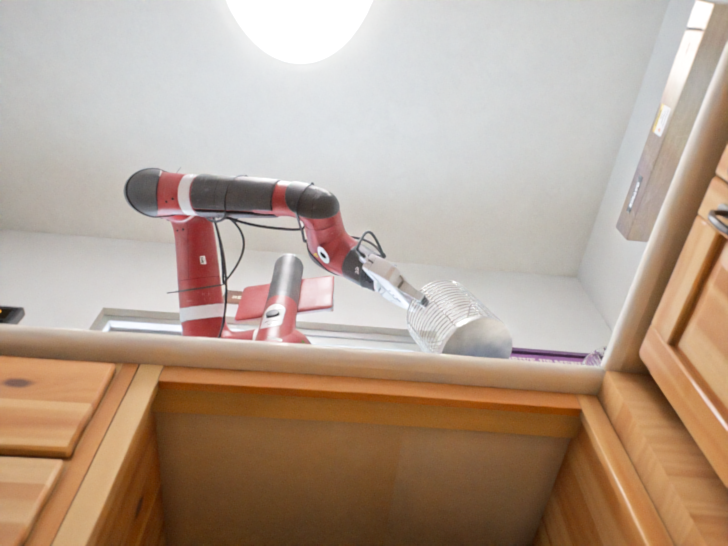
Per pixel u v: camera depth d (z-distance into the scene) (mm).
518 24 2128
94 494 754
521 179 2422
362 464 1103
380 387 981
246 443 1069
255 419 1040
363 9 2025
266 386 955
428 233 2537
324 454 1088
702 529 743
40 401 851
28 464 757
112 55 2152
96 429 844
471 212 2491
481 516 1182
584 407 995
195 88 2214
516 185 2435
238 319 1495
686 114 1233
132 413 877
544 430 1046
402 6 2089
